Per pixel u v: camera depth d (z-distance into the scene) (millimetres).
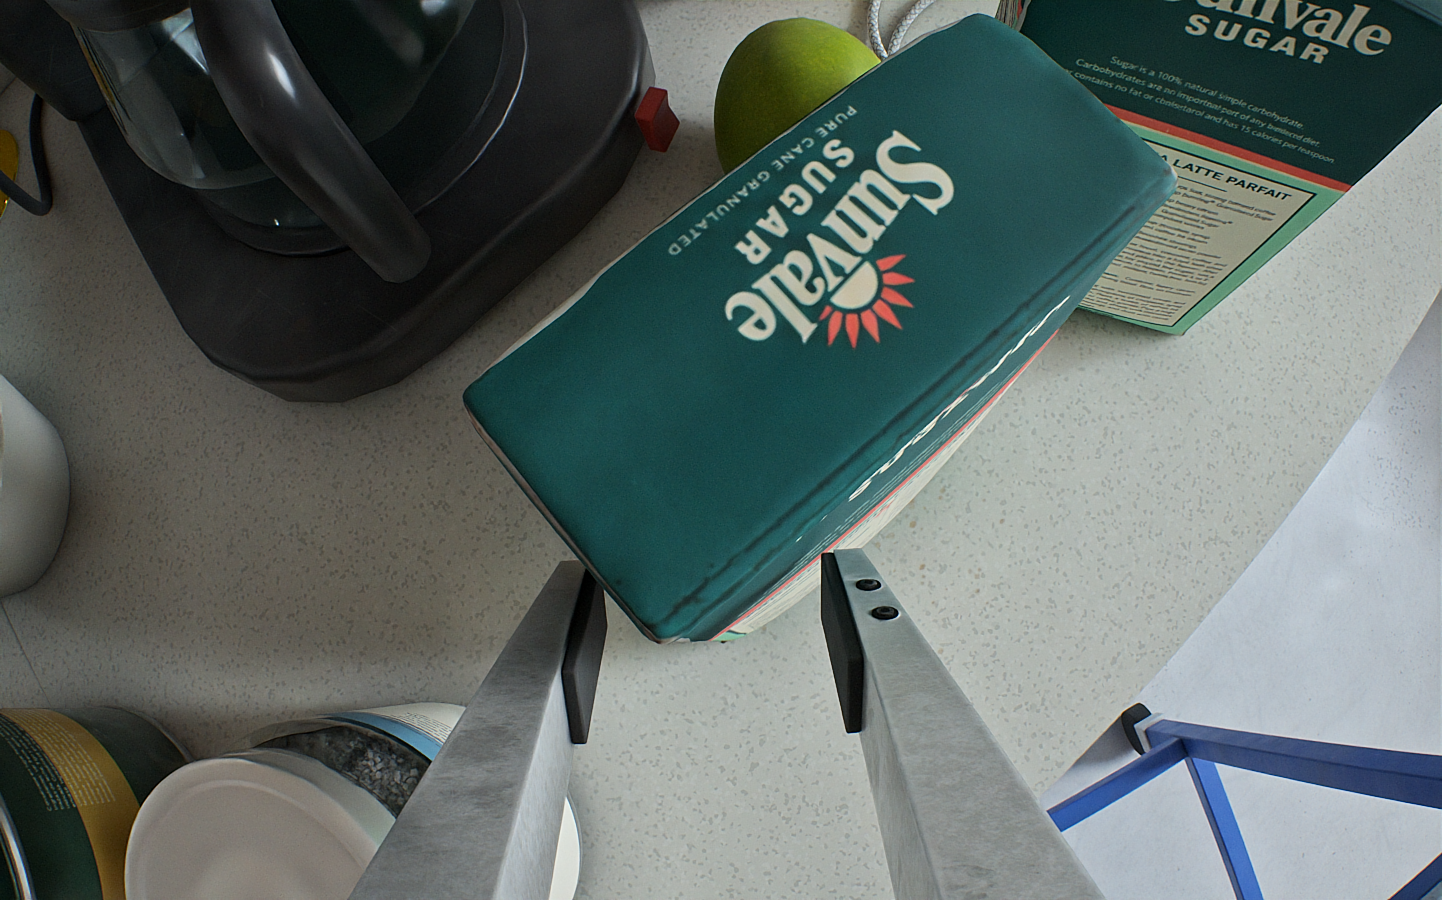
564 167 267
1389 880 1020
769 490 103
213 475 292
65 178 325
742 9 317
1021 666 267
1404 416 1161
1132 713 1059
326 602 281
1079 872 72
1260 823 1061
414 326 263
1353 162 164
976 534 275
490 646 276
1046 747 261
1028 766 260
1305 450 274
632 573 102
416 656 276
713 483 104
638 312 108
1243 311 285
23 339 310
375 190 186
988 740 94
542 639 120
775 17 315
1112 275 251
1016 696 265
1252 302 285
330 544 285
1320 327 282
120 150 283
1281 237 204
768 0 317
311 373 260
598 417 106
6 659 283
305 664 277
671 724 269
